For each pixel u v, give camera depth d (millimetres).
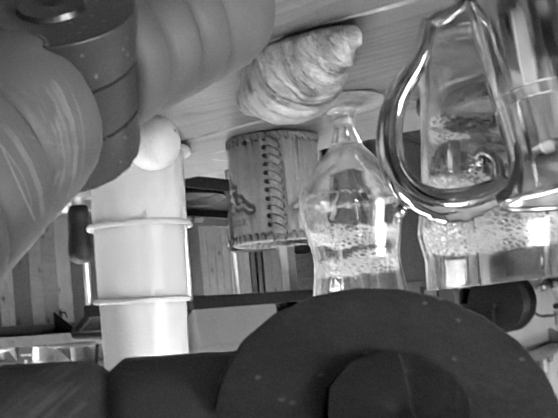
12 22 67
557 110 274
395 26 448
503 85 294
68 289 5214
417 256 3442
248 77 470
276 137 699
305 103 474
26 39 63
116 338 682
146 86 74
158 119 597
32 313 4932
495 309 4074
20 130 58
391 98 306
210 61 80
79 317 5259
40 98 61
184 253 718
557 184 269
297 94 466
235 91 563
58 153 62
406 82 306
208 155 791
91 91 68
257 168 699
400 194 303
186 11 76
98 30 66
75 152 64
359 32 429
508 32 285
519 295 4022
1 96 58
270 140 697
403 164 304
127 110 73
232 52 83
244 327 2632
